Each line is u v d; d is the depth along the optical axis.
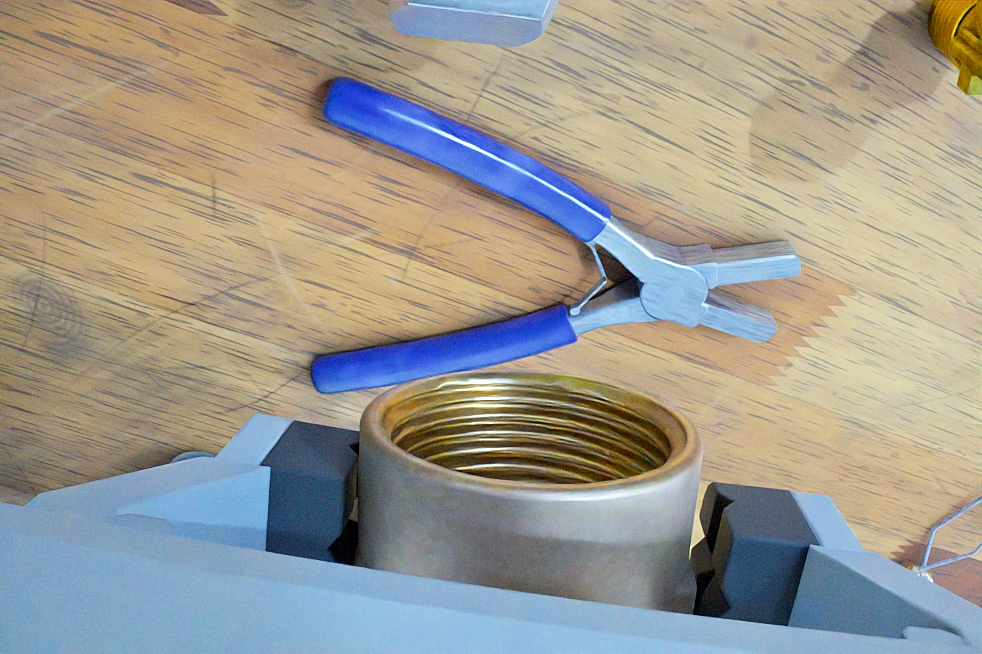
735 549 0.098
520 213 0.241
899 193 0.244
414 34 0.179
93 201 0.230
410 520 0.089
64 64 0.207
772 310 0.266
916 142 0.234
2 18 0.199
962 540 0.343
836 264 0.257
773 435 0.298
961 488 0.323
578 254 0.250
